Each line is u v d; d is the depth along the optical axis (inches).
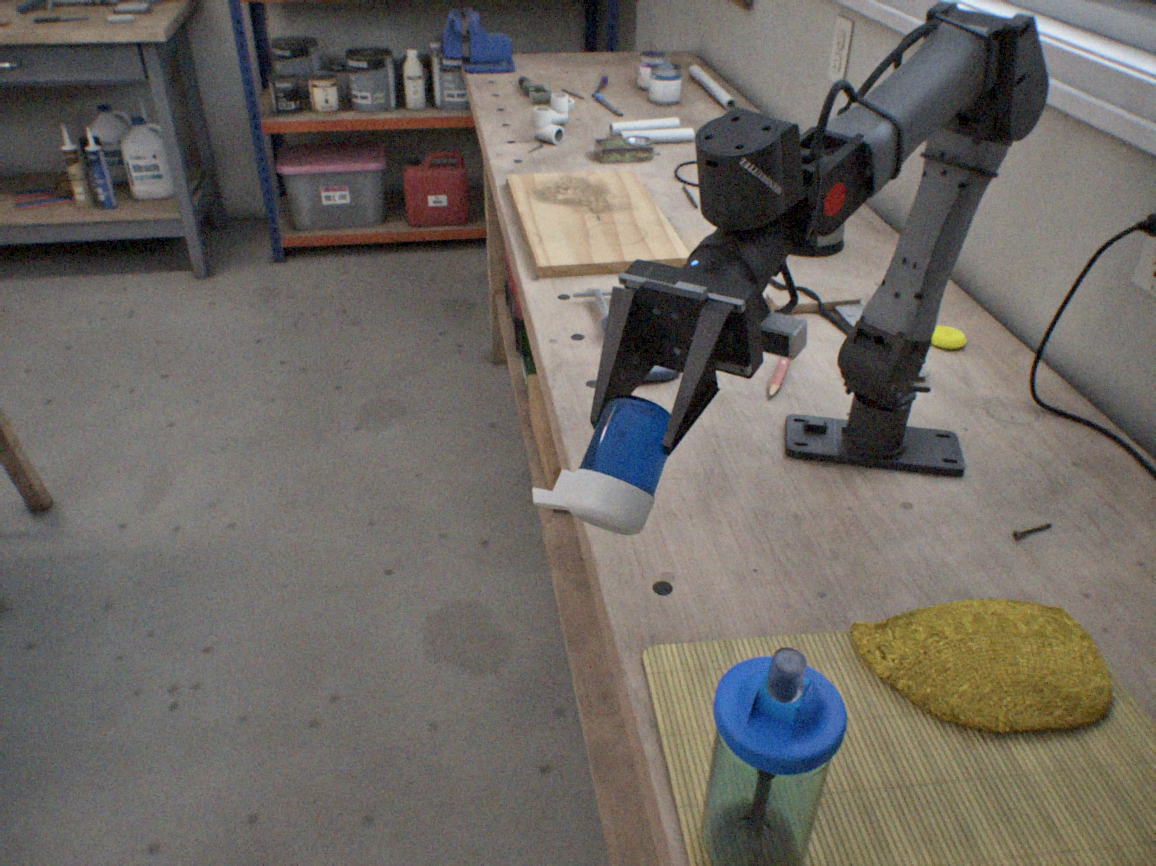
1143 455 40.95
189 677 75.52
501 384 113.48
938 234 35.07
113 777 67.82
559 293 53.17
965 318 51.46
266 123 130.19
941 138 34.32
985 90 31.56
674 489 38.39
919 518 37.11
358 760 69.35
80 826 64.60
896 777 27.12
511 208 63.82
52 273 136.90
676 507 37.43
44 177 141.90
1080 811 26.31
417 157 139.56
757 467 39.74
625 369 26.91
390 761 69.33
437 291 134.14
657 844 26.99
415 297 132.44
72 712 72.49
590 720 60.72
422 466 99.51
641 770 28.57
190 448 101.50
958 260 56.13
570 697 74.50
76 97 141.19
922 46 31.45
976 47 30.58
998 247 52.10
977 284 54.38
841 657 30.86
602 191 64.59
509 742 70.89
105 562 86.47
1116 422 44.06
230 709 72.98
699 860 24.91
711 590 33.57
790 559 35.00
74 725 71.50
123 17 117.91
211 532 90.18
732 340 26.19
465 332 124.17
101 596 82.85
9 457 86.55
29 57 116.99
